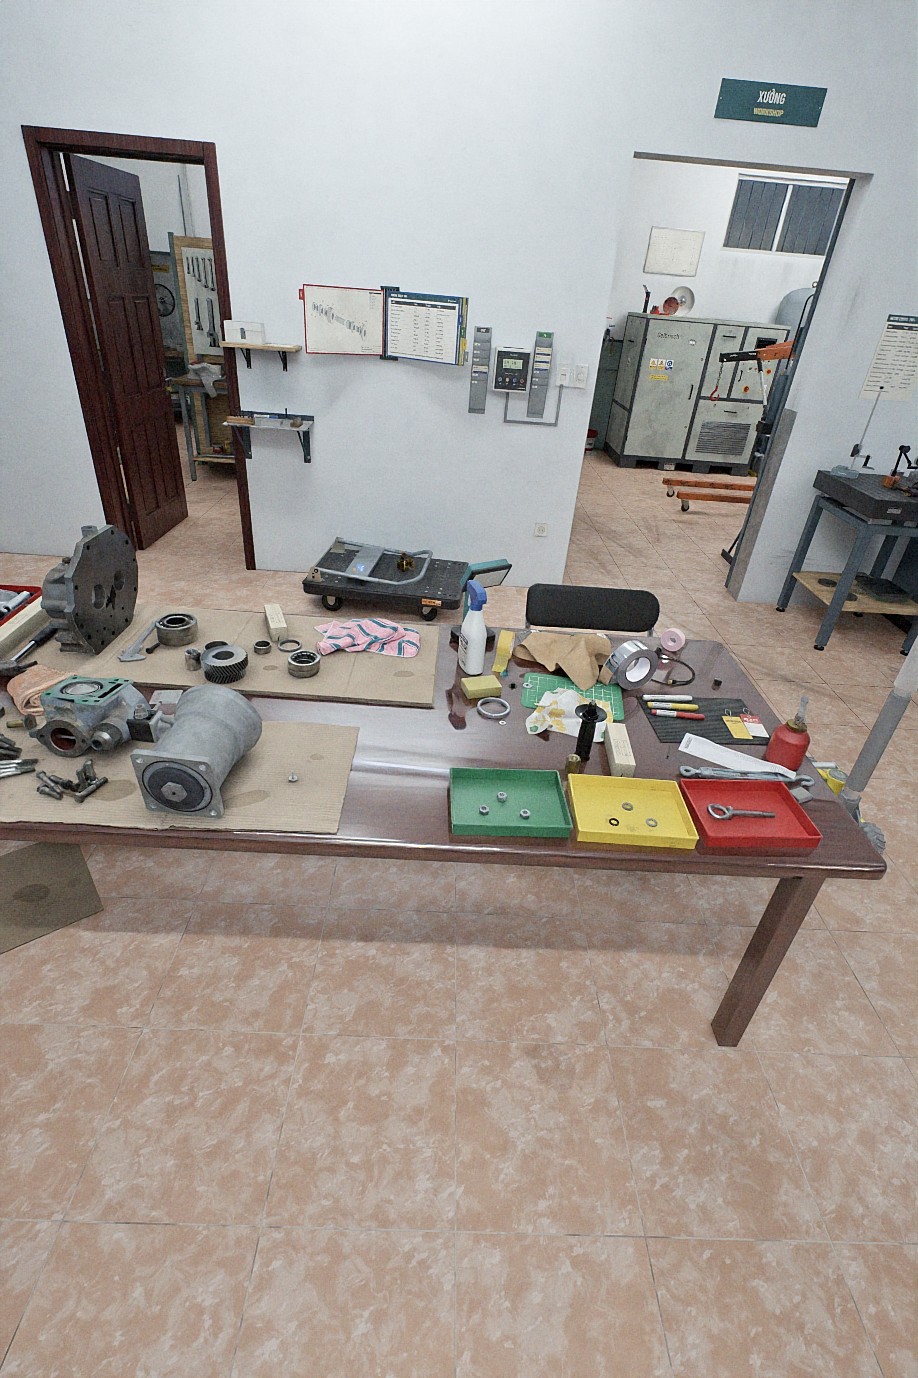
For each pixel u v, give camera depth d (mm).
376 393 3686
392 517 4059
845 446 3842
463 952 1905
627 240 7284
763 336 6917
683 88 3008
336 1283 1258
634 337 7272
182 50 2937
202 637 1857
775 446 3966
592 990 1830
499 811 1337
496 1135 1498
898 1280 1324
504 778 1423
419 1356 1180
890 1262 1348
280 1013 1708
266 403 3712
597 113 3054
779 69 2975
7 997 1692
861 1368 1209
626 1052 1686
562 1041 1699
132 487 4143
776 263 7400
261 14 2877
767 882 2225
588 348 3569
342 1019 1707
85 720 1356
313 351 3384
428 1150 1462
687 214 7161
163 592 3843
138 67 2967
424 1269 1285
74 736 1360
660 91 3014
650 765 1513
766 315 7670
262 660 1771
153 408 4336
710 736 1628
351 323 3408
